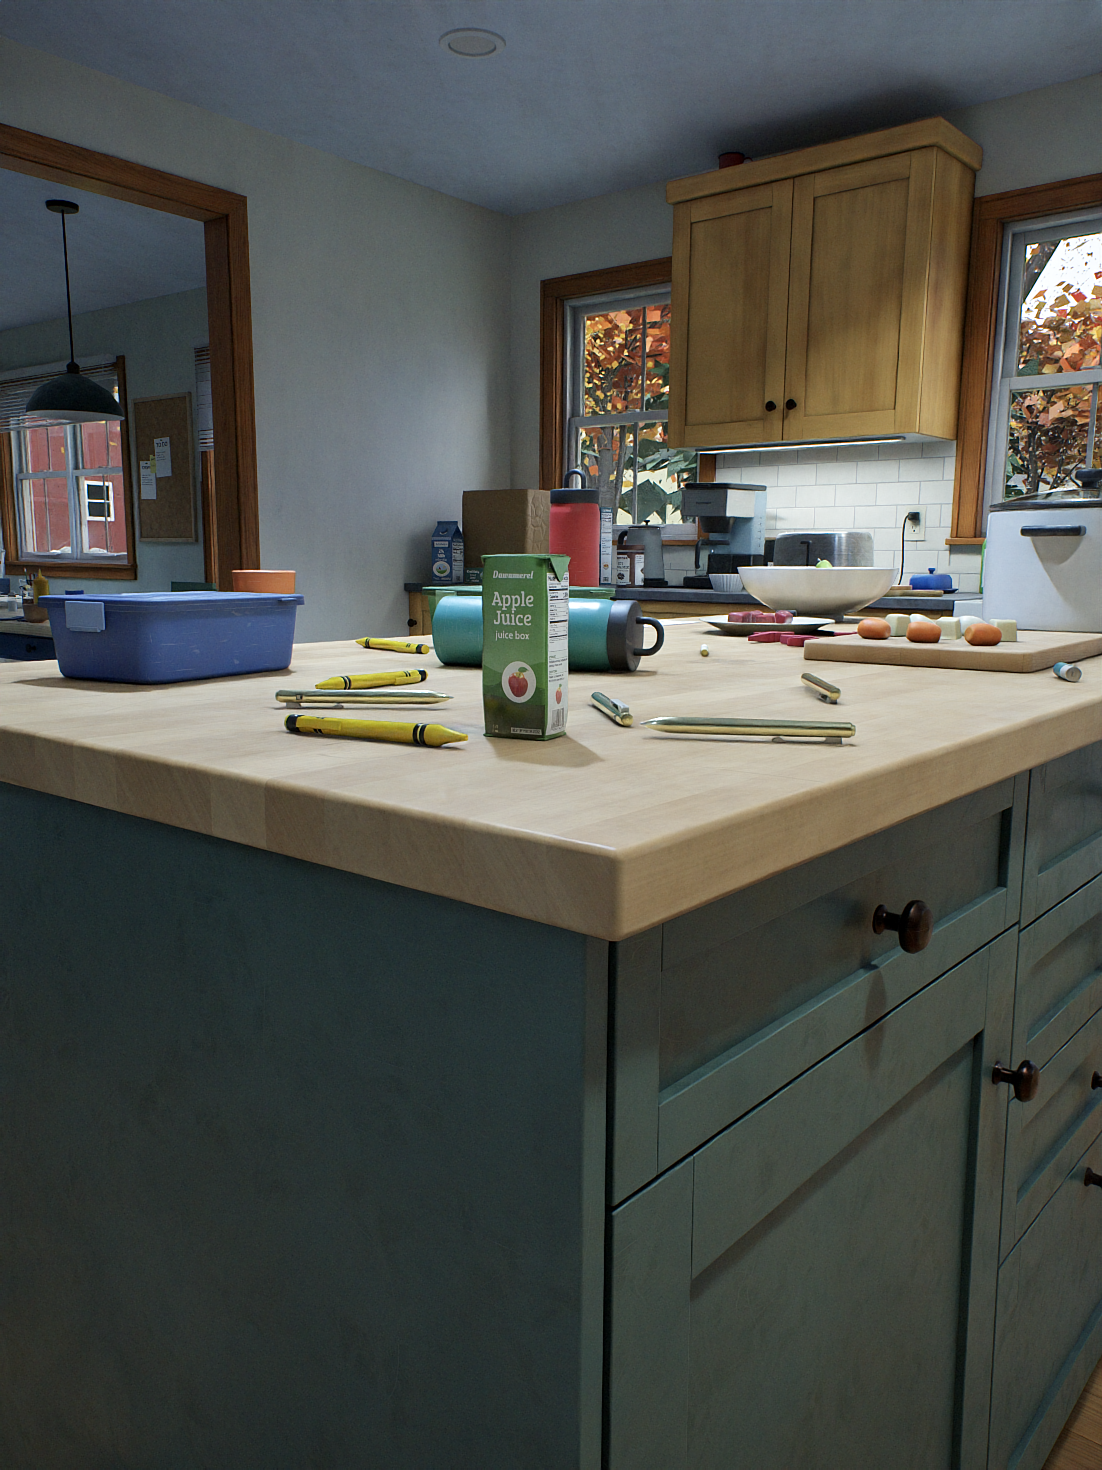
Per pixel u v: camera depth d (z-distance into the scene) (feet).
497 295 15.854
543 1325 1.826
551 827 1.673
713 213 12.765
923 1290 3.014
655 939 1.816
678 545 14.800
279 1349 2.297
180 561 21.717
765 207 12.381
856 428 12.011
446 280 15.102
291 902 2.114
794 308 12.293
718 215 12.730
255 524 13.162
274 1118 2.223
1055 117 11.536
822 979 2.364
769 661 4.316
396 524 14.865
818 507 13.510
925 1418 3.118
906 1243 2.886
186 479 21.219
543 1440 1.855
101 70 11.330
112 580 23.253
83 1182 2.733
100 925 2.555
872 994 2.504
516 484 16.375
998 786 2.996
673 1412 2.012
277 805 2.000
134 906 2.457
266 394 13.160
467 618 3.946
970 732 2.607
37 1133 2.854
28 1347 3.012
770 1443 2.389
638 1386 1.914
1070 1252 4.157
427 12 10.015
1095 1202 4.377
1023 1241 3.590
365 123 12.564
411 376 14.805
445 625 3.967
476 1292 1.916
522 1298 1.849
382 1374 2.099
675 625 6.475
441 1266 1.964
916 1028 2.725
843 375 12.063
